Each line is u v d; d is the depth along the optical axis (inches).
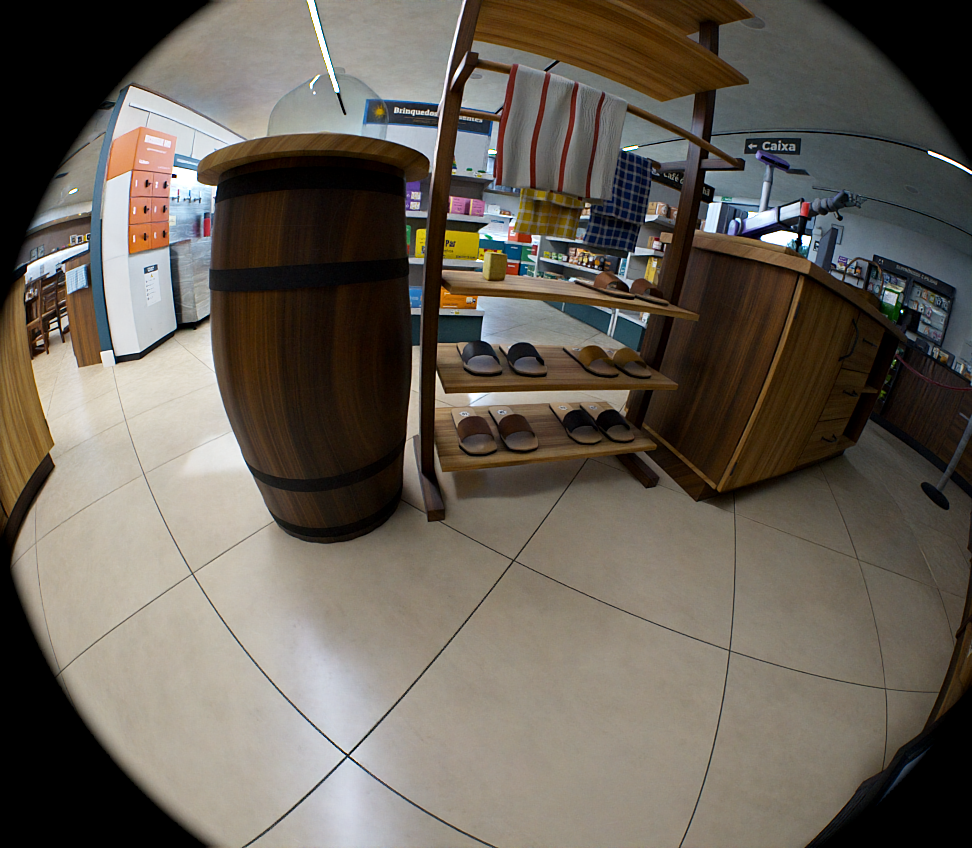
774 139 87.63
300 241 18.75
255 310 19.58
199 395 53.30
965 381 58.73
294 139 14.23
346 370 24.22
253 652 20.38
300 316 20.77
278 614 24.17
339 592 27.81
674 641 27.31
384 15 56.21
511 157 22.57
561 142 22.98
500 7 18.17
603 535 39.19
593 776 16.75
